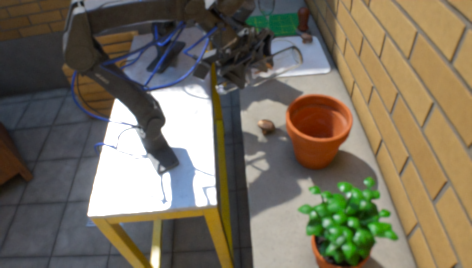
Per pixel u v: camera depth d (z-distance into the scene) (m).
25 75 2.179
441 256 0.531
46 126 2.022
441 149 0.517
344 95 0.988
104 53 0.679
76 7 0.599
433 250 0.557
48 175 1.733
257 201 0.762
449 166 0.497
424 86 0.558
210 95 1.049
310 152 0.741
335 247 0.517
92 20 0.585
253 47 0.971
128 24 0.633
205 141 0.916
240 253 1.370
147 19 0.644
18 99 2.253
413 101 0.599
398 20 0.618
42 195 1.640
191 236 1.437
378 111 0.776
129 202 0.796
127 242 0.922
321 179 0.788
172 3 0.636
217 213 0.809
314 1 1.288
